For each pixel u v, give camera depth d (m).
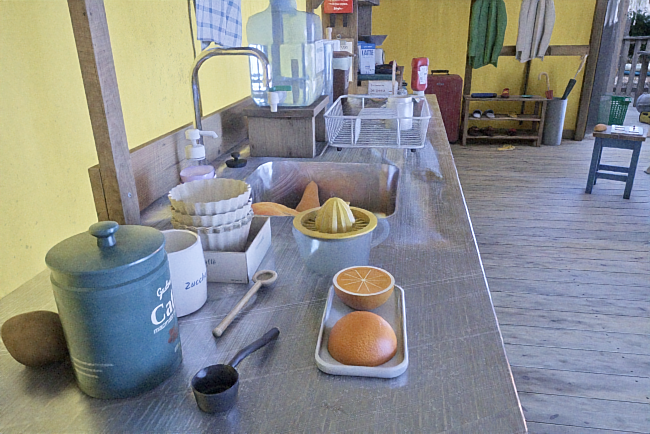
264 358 0.502
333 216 0.653
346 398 0.447
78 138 0.864
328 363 0.475
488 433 0.407
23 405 0.445
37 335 0.475
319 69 1.246
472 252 0.724
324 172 1.213
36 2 0.754
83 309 0.413
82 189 0.876
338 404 0.440
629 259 2.616
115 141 0.761
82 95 0.868
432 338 0.529
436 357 0.499
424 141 1.392
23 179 0.743
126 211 0.799
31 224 0.764
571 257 2.649
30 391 0.462
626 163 4.331
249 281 0.648
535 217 3.188
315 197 1.181
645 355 1.873
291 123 1.209
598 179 3.916
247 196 0.667
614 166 3.680
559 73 5.026
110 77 0.741
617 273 2.476
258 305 0.597
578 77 5.008
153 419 0.427
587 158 4.503
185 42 1.258
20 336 0.474
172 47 1.191
